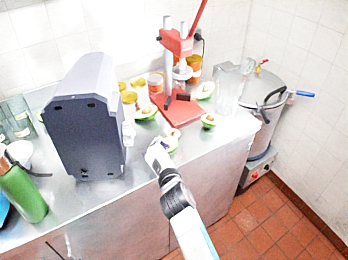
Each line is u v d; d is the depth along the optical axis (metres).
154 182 0.681
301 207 1.455
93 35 0.949
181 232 0.450
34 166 0.717
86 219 0.605
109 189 0.648
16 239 0.529
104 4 0.899
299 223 1.405
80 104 0.499
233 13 1.292
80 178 0.663
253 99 1.078
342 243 1.189
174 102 0.950
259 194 1.595
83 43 0.945
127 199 0.655
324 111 1.112
